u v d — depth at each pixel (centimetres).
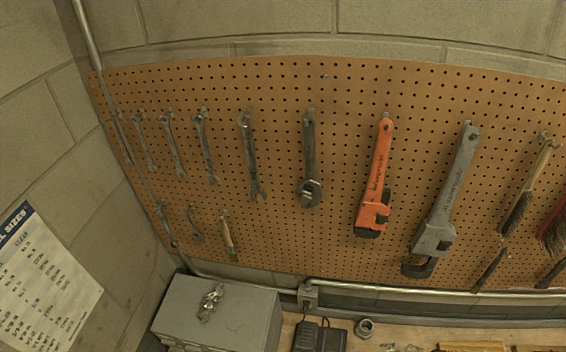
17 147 50.2
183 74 57.9
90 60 61.5
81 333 68.9
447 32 43.9
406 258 82.9
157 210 85.8
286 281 109.4
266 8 48.1
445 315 106.9
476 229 69.6
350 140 60.7
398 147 59.3
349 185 68.9
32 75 51.3
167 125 63.1
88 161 71.9
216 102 61.1
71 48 59.9
